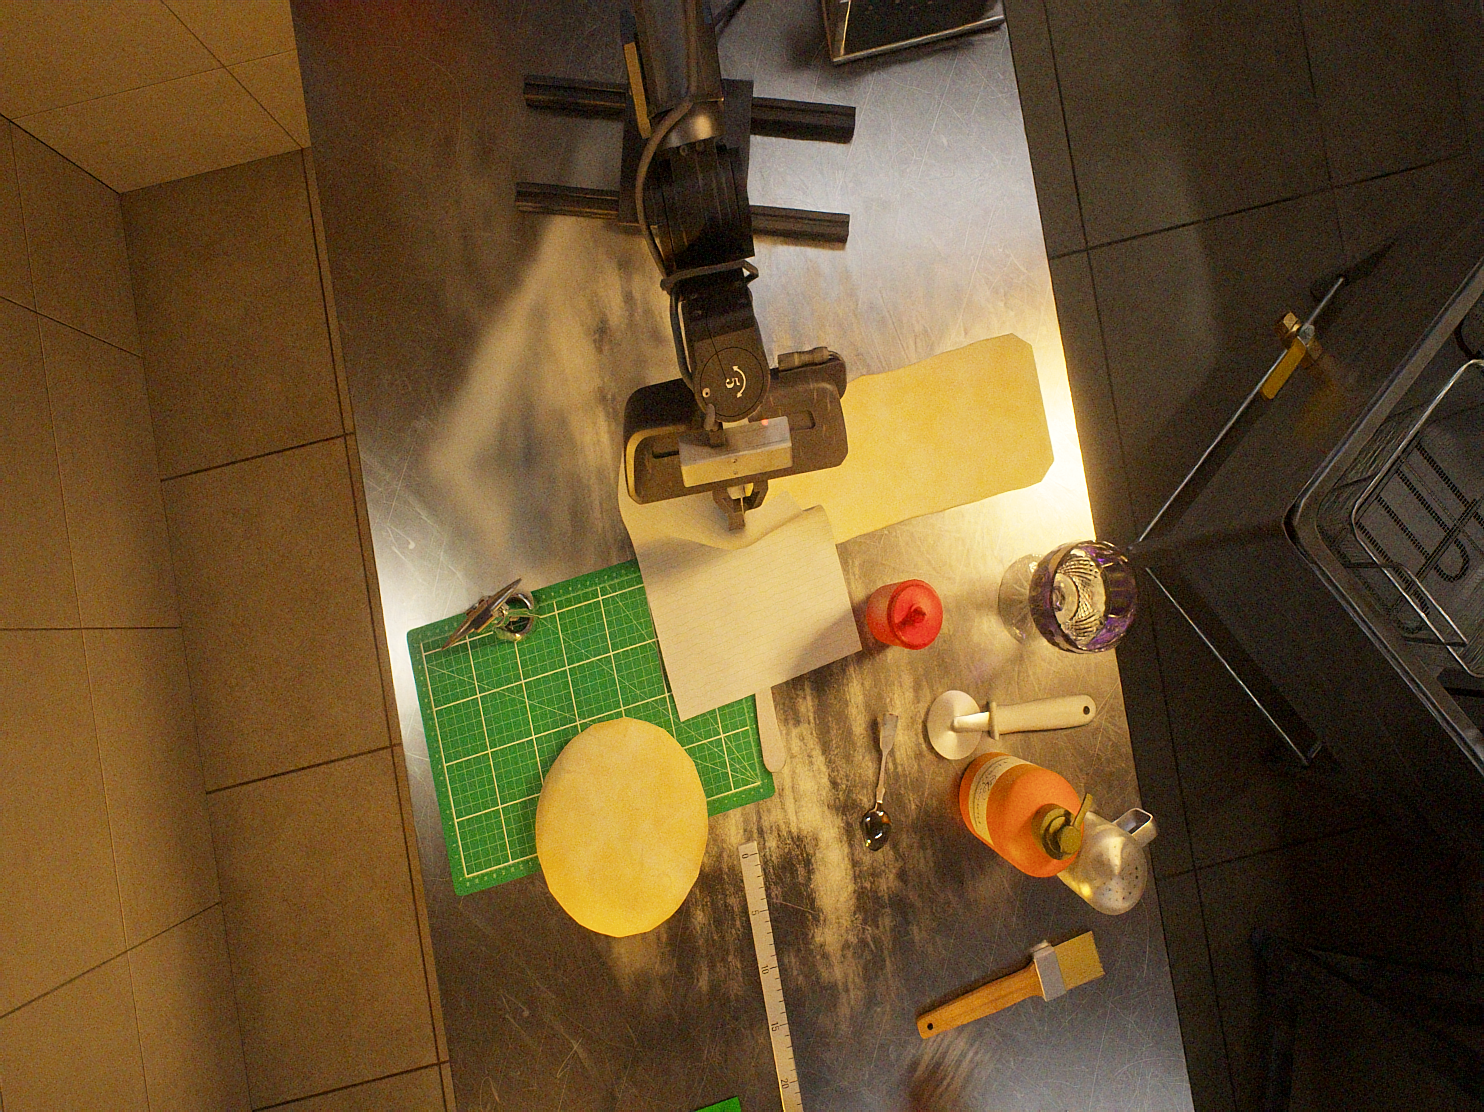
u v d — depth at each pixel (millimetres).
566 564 1023
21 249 1609
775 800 1016
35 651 1495
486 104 1038
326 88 1038
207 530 1895
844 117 1020
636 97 855
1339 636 1256
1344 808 1882
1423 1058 1385
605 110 1030
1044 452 1024
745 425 751
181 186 1915
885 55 1040
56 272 1687
